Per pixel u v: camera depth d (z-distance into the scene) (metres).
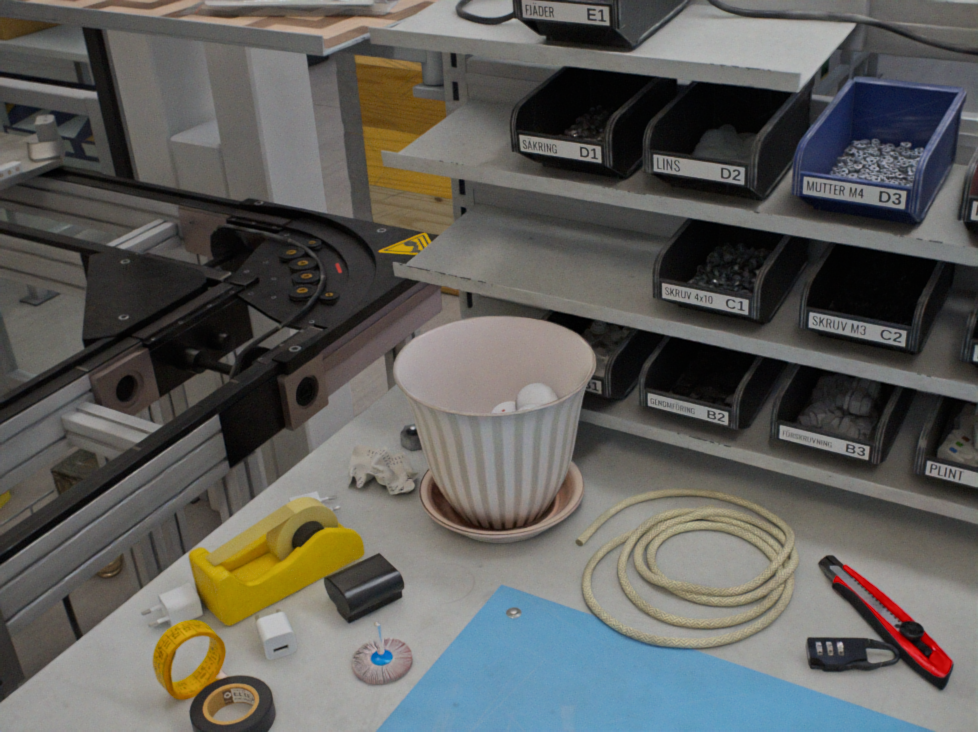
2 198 2.329
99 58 2.238
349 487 1.217
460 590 1.070
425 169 1.156
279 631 0.993
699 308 1.125
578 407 1.079
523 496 1.089
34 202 2.275
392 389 1.388
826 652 0.967
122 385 1.614
